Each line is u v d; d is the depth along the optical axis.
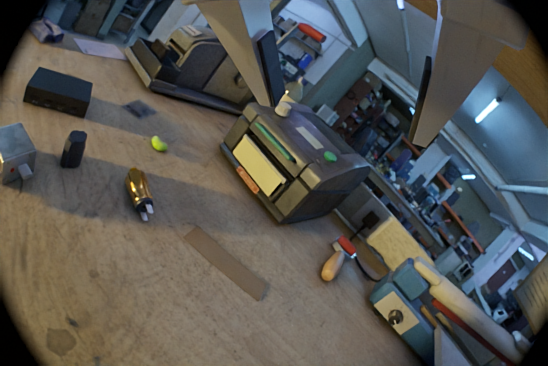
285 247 0.413
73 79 0.282
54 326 0.113
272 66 0.096
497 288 6.042
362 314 0.402
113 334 0.147
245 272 0.307
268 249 0.378
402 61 4.271
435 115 0.073
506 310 2.623
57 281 0.140
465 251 4.886
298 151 0.421
